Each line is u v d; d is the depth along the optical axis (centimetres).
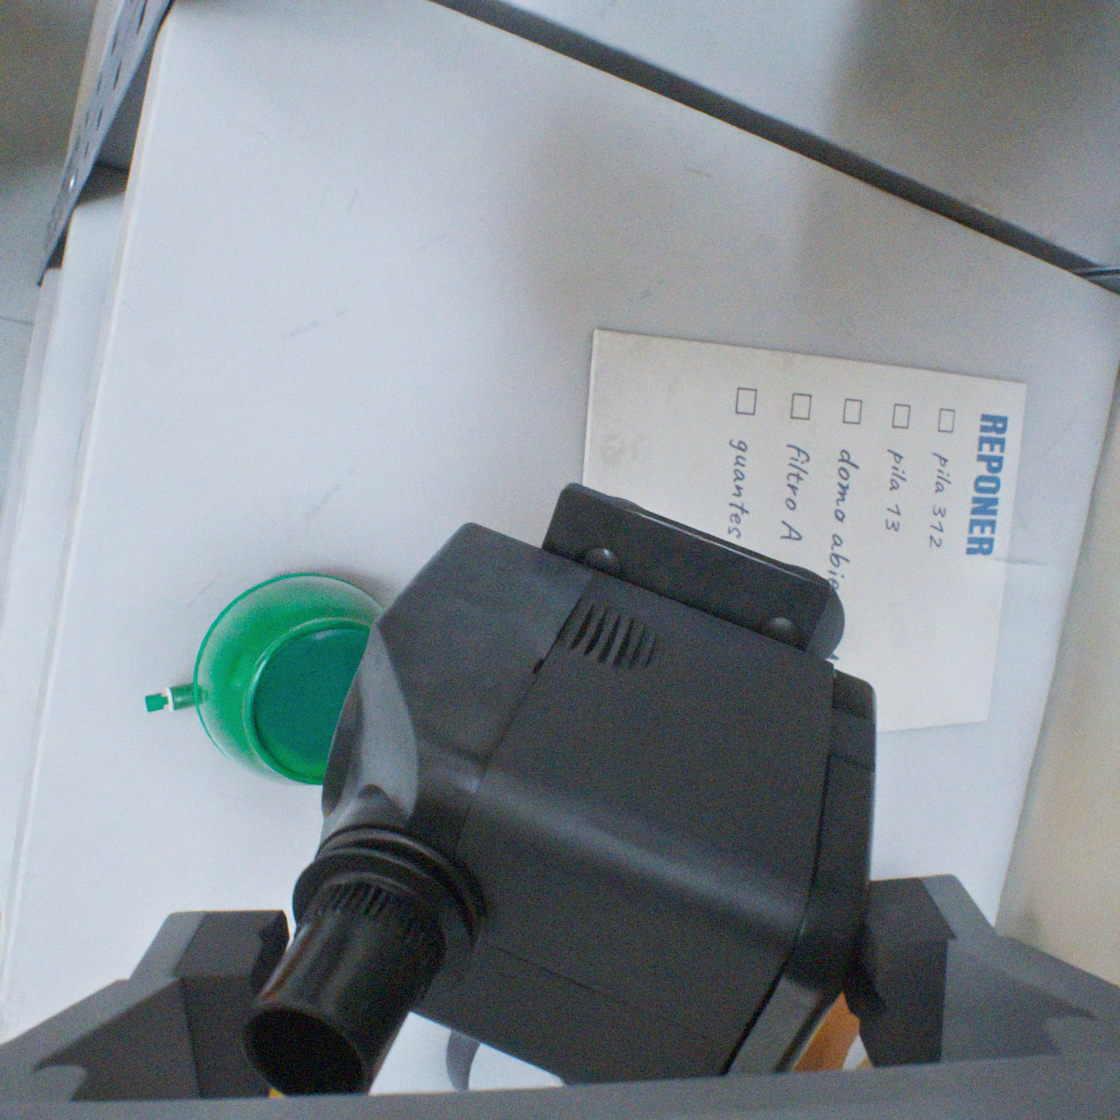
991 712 47.8
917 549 43.9
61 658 29.7
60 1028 11.5
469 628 15.3
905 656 44.5
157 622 30.8
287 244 30.9
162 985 12.4
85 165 52.2
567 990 13.8
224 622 28.9
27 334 107.2
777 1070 13.4
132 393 29.6
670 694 15.3
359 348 32.4
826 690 16.6
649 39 35.4
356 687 15.3
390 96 31.7
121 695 30.6
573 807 13.1
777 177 38.5
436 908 13.0
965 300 43.6
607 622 16.7
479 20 34.7
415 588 15.8
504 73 33.2
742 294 38.5
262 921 13.7
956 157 42.3
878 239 41.0
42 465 62.9
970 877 48.8
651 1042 13.8
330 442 32.4
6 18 102.1
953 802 47.5
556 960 13.6
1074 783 49.7
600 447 36.4
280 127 30.4
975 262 43.6
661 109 35.9
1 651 63.3
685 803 13.5
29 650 64.0
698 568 18.0
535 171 34.2
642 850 12.9
